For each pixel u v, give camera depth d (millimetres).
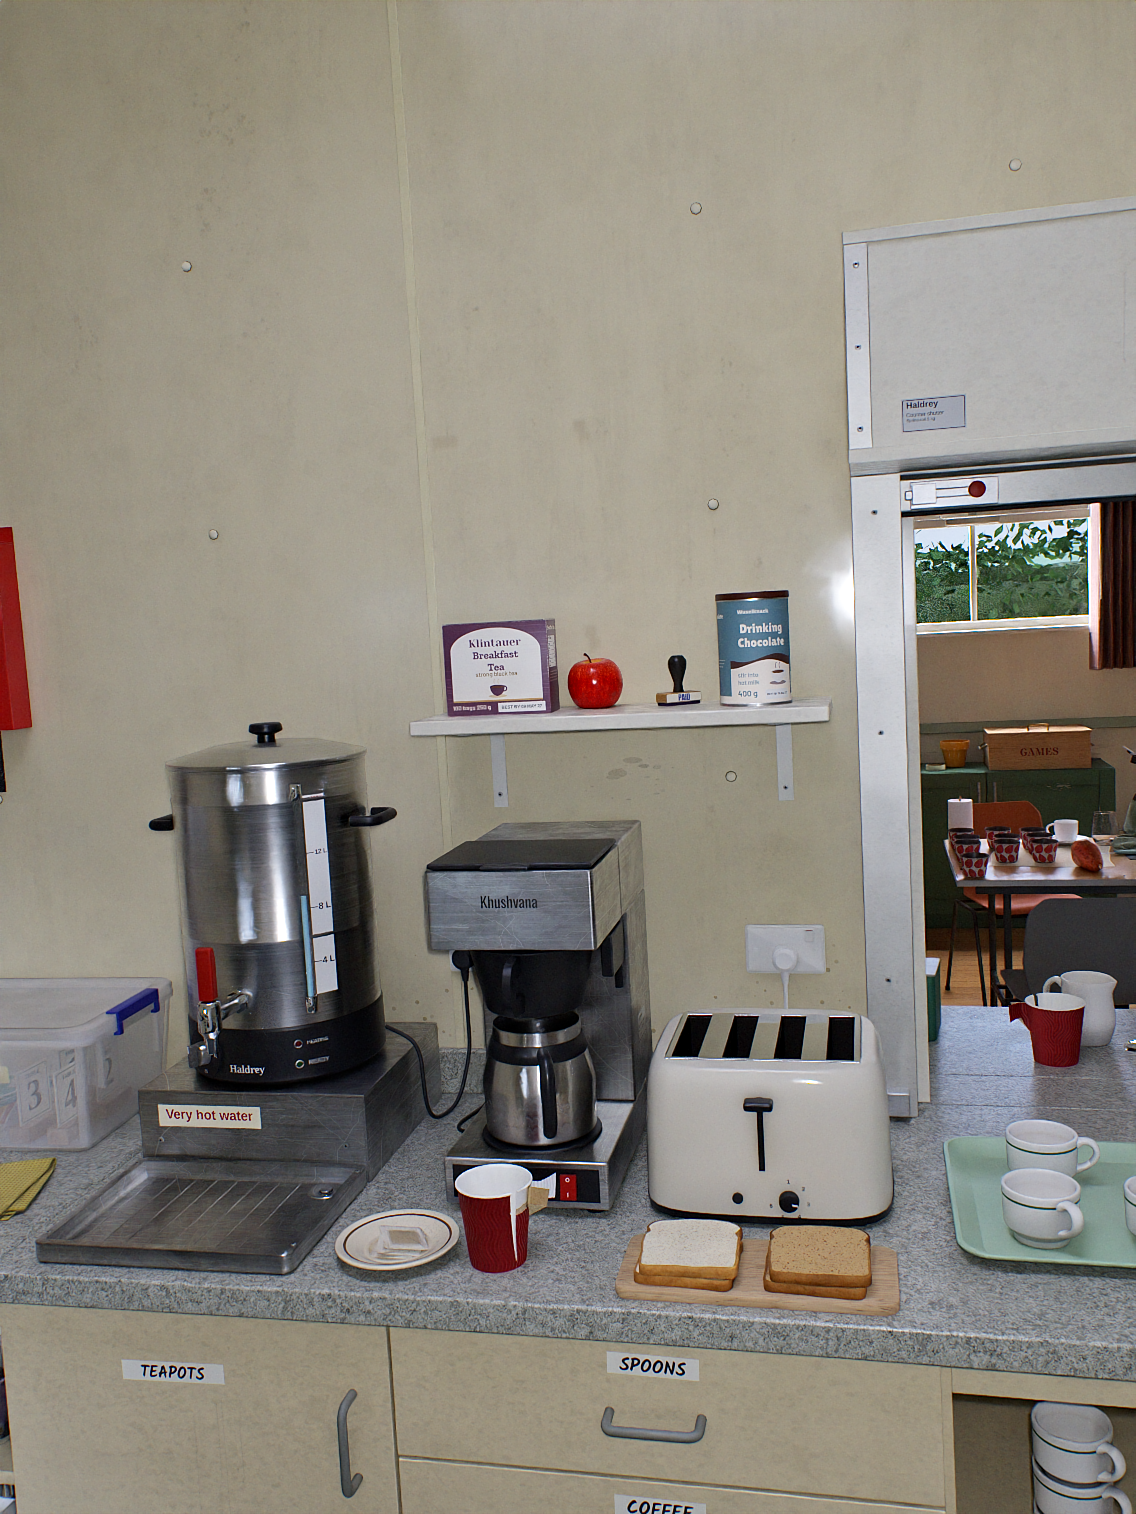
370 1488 1517
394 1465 1508
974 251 1561
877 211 1805
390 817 1840
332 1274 1516
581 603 1956
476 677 1860
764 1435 1407
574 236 1897
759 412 1869
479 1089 2061
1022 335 1561
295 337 2004
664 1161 1596
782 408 1861
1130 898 3684
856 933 1924
